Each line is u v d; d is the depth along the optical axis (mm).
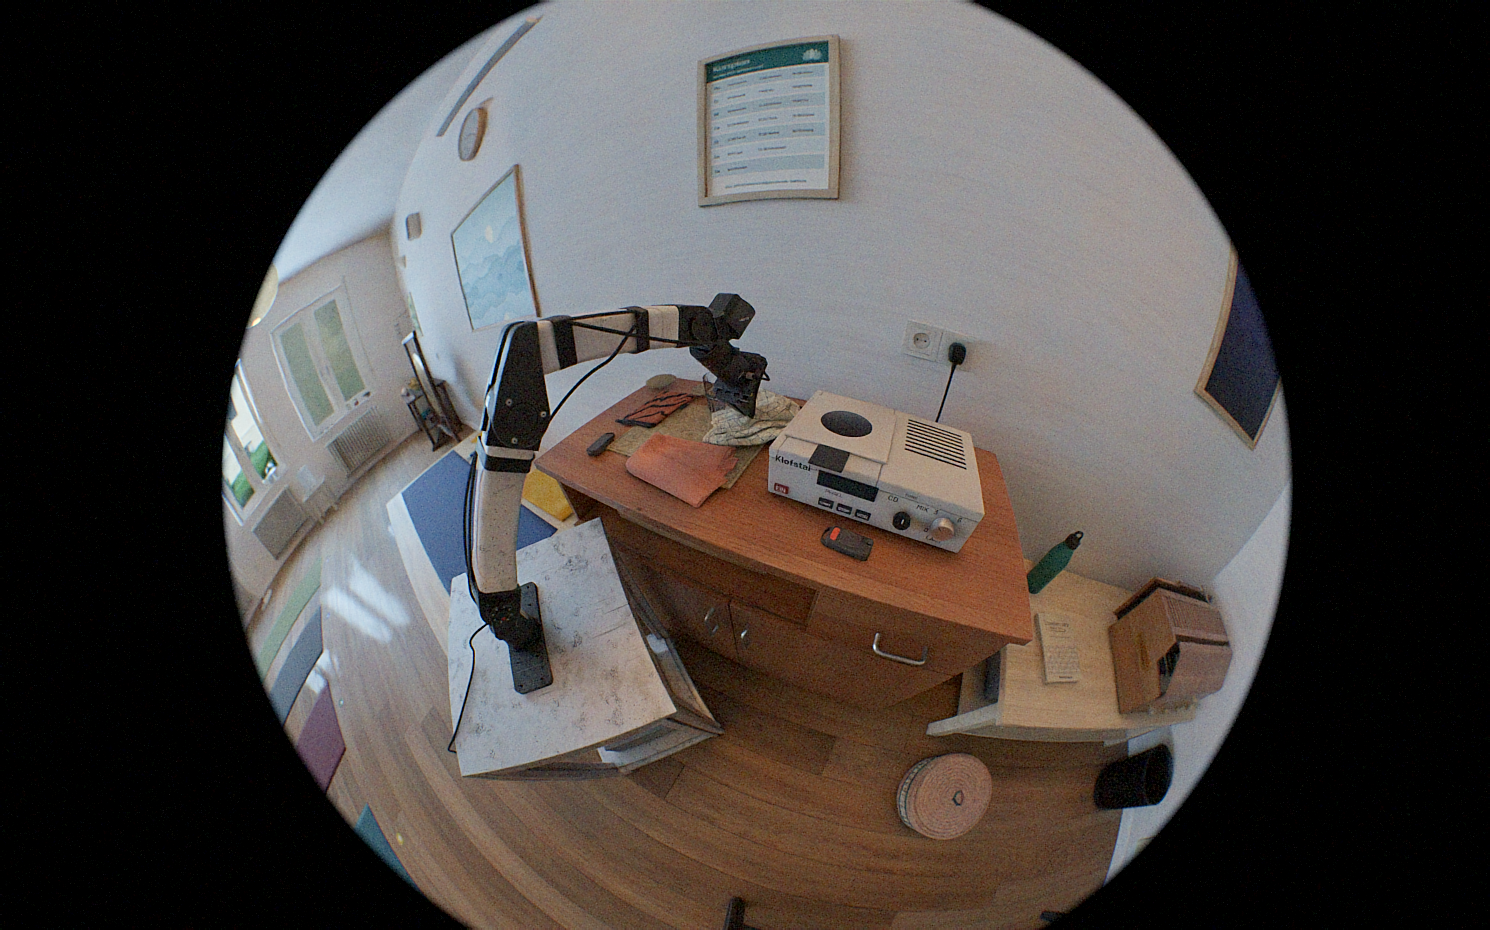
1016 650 536
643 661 370
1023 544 751
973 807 424
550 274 851
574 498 727
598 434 679
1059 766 464
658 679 352
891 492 404
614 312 272
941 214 386
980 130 213
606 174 535
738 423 631
